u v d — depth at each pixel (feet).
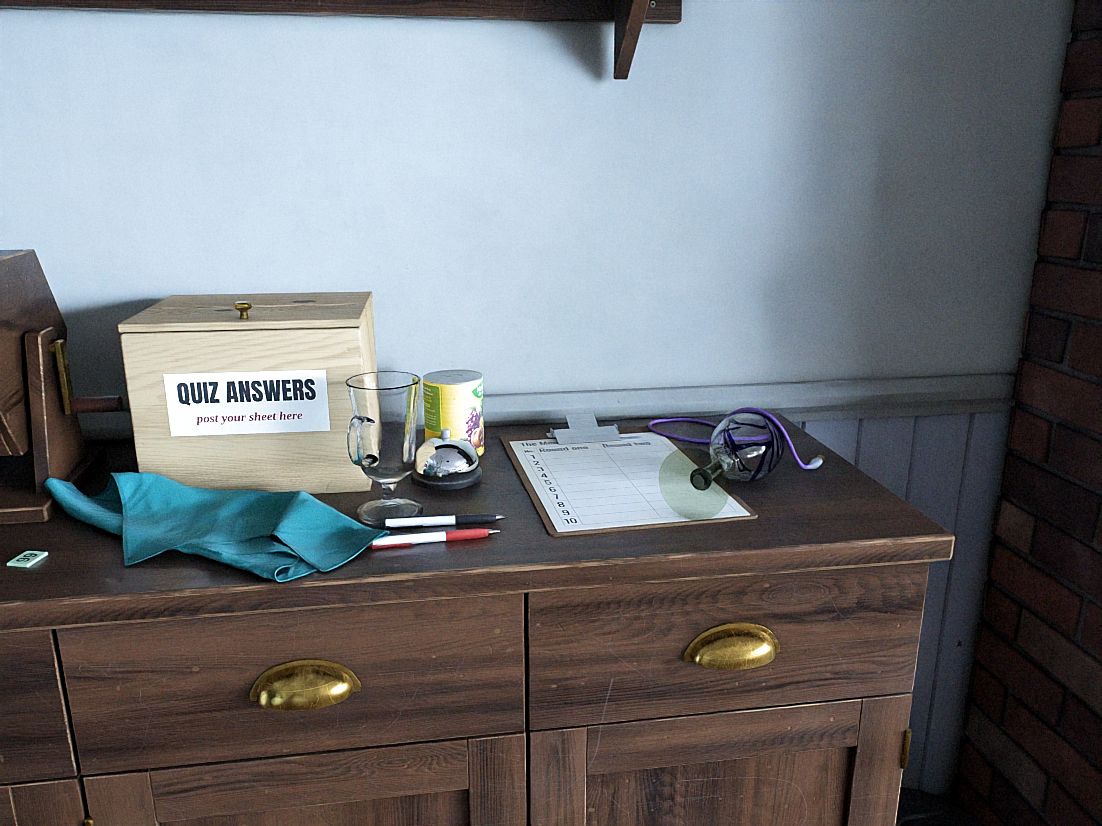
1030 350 4.342
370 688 2.831
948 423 4.589
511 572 2.723
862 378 4.436
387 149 3.774
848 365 4.404
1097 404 3.928
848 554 2.900
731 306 4.219
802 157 4.072
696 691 3.034
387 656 2.808
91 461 3.479
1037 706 4.403
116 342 3.818
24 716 2.670
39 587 2.588
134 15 3.485
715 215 4.083
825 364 4.382
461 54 3.716
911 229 4.255
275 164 3.720
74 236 3.674
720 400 4.256
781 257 4.190
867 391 4.377
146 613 2.572
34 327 3.238
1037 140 4.231
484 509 3.153
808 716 3.141
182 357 3.094
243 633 2.708
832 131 4.060
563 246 4.010
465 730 2.930
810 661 3.075
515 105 3.807
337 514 2.993
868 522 3.044
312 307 3.365
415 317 3.993
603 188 3.966
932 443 4.607
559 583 2.760
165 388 3.115
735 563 2.841
